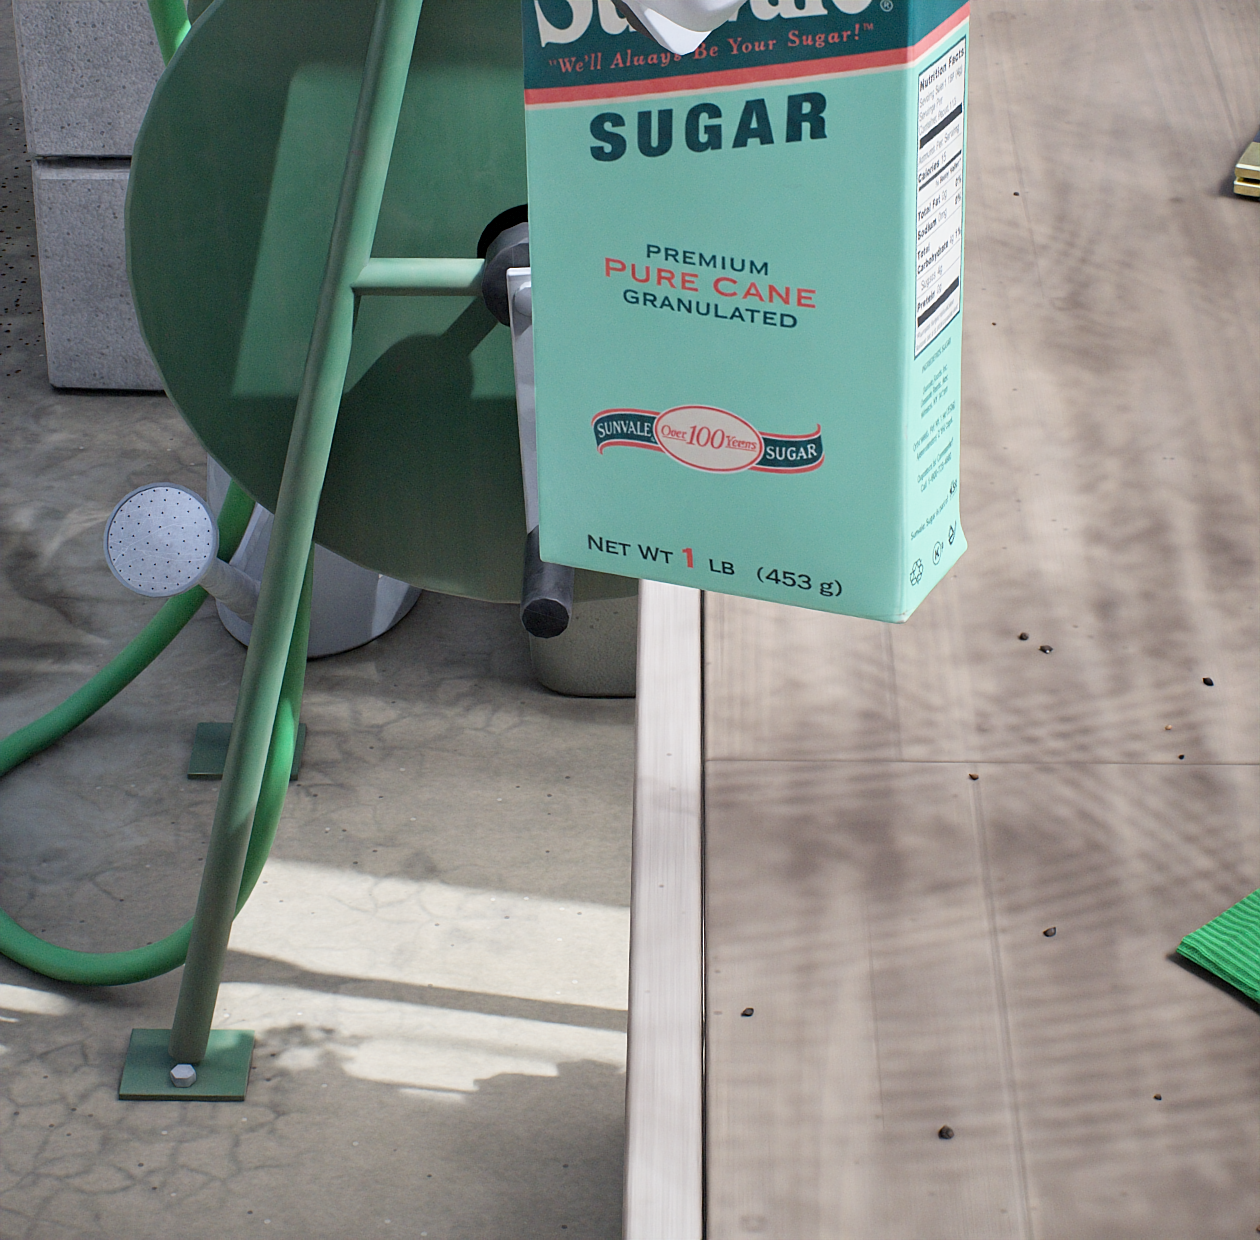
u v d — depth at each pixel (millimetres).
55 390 2836
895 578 822
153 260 1904
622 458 836
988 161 1281
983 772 951
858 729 968
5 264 3026
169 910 2249
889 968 878
